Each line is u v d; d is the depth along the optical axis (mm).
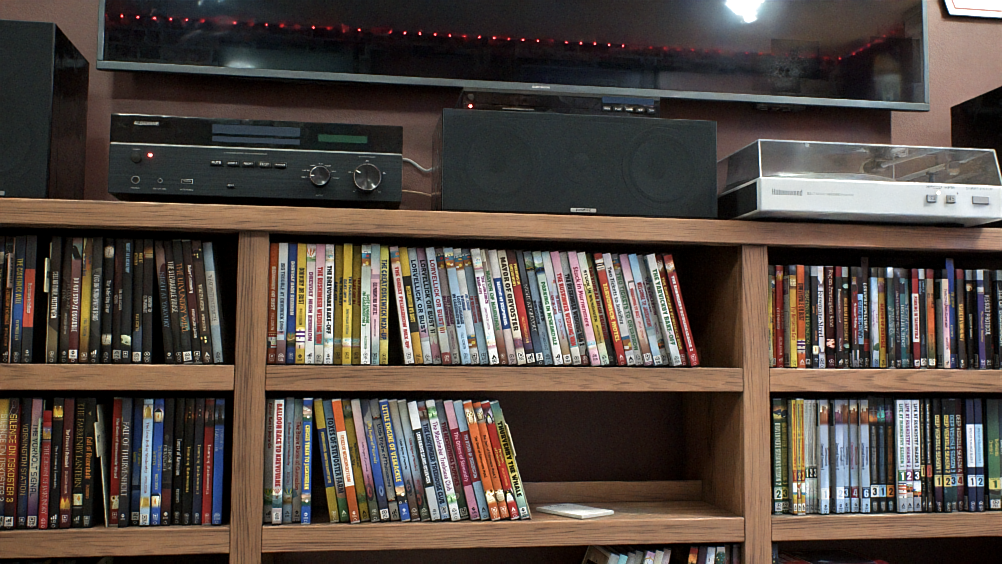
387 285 1545
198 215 1477
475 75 1814
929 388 1659
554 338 1581
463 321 1553
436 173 1656
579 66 1847
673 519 1573
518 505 1551
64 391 1725
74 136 1617
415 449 1533
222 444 1488
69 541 1428
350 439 1530
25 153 1473
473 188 1562
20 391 1714
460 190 1559
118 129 1478
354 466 1528
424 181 1854
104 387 1452
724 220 1609
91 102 1769
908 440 1661
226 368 1481
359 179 1510
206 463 1486
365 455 1522
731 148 1956
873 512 1644
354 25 1785
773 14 1917
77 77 1628
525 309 1578
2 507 1433
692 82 1880
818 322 1650
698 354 1797
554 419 1859
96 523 1481
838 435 1642
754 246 1628
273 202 1548
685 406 1876
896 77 1948
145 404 1477
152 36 1728
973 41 2058
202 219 1478
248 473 1474
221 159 1498
